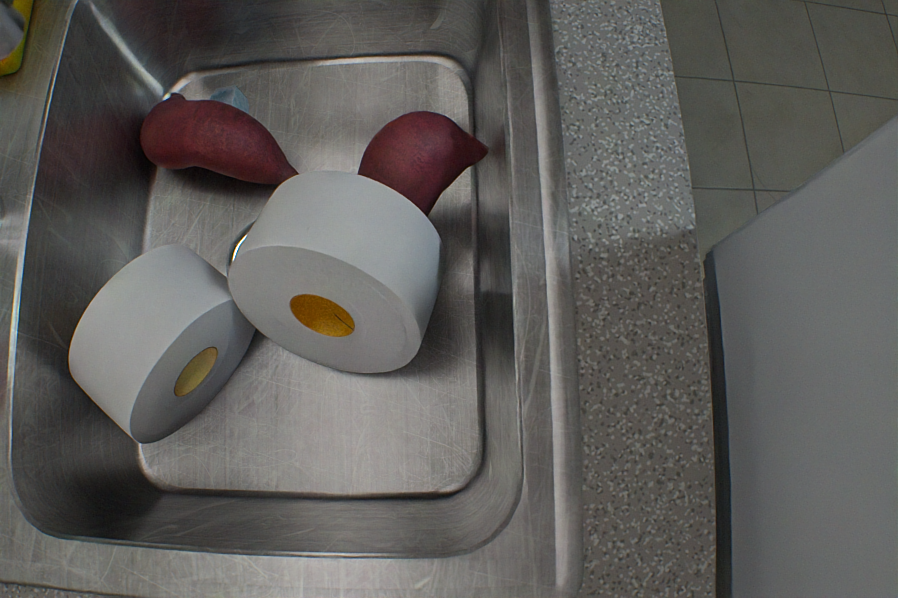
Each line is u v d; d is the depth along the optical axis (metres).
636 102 0.413
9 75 0.413
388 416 0.541
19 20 0.190
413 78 0.599
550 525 0.361
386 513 0.470
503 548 0.358
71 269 0.449
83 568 0.350
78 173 0.456
